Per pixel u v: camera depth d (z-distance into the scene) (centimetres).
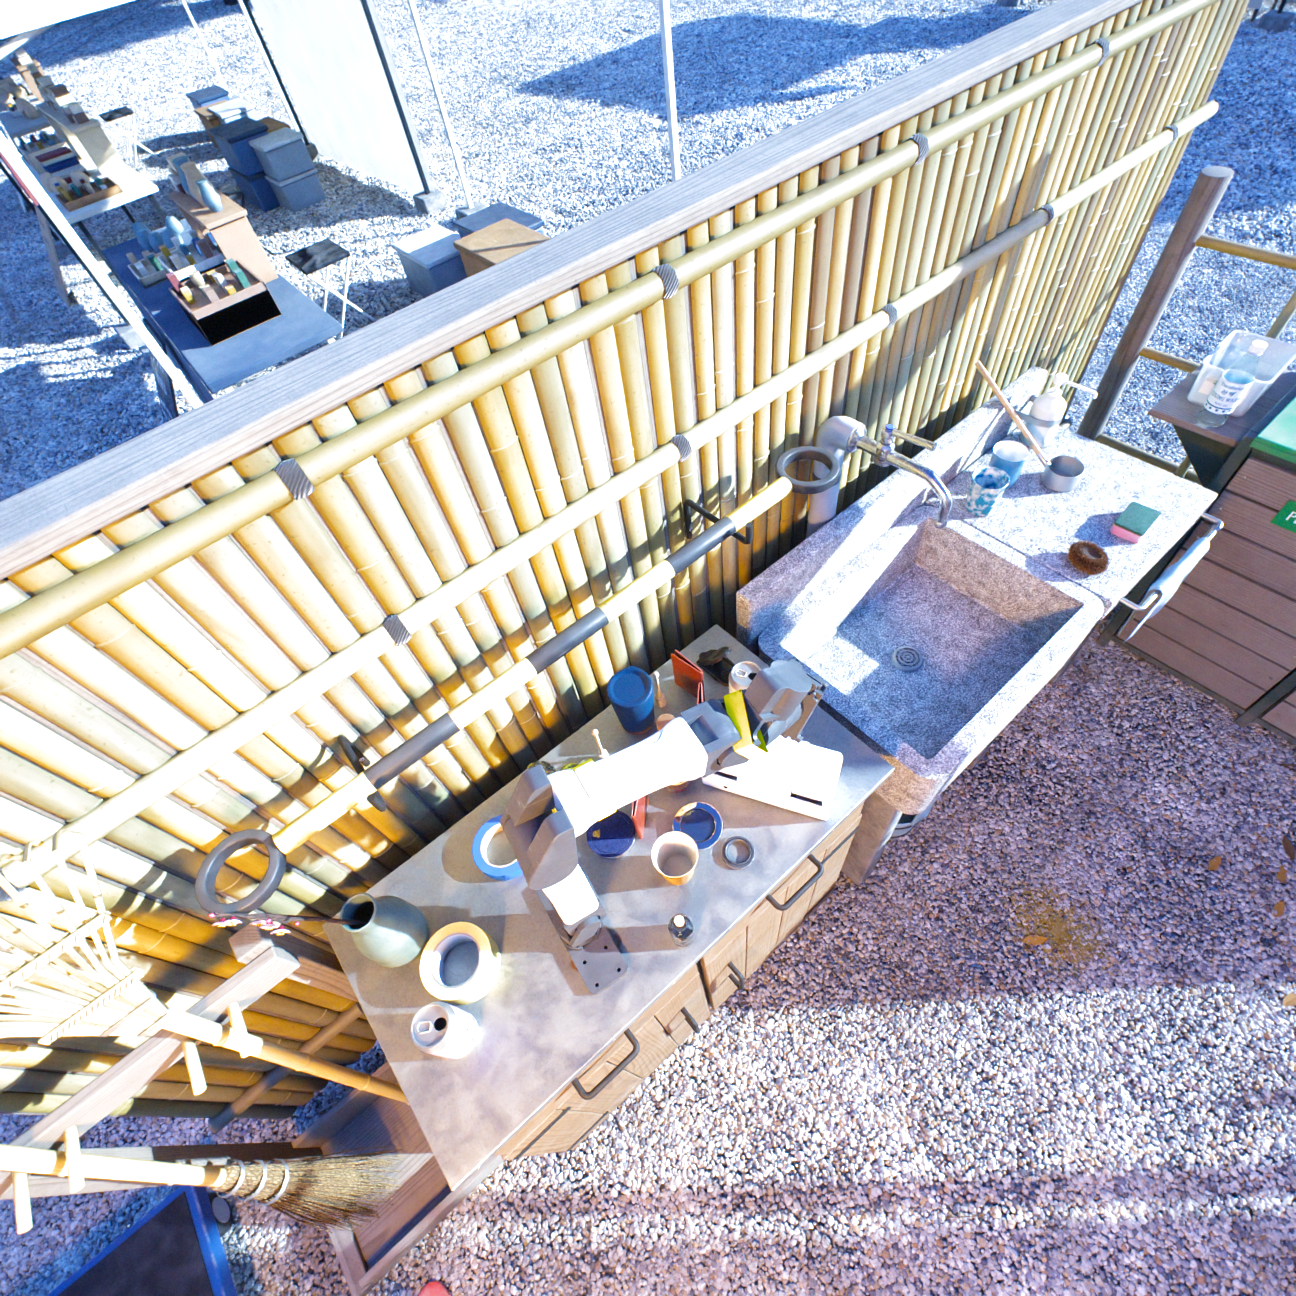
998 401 164.9
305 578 83.3
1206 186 183.8
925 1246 142.4
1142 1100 153.6
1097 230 170.9
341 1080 121.0
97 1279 142.9
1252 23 567.4
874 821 154.9
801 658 160.9
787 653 143.6
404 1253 149.2
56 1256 159.9
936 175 116.8
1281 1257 134.2
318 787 106.5
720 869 112.1
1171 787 194.2
